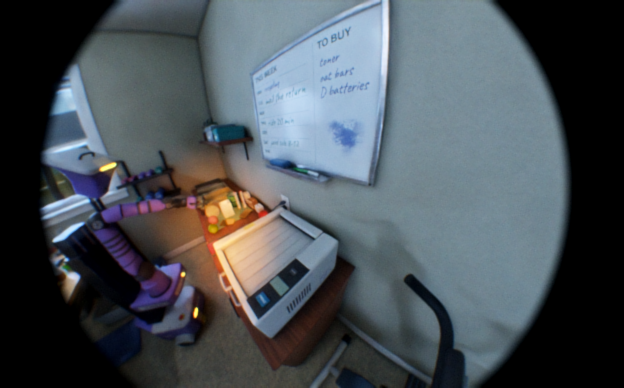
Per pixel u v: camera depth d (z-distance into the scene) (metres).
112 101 0.689
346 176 0.412
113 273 0.449
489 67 0.129
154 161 1.075
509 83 0.117
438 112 0.214
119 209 0.440
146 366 0.461
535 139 0.113
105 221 0.389
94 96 0.579
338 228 0.546
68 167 0.265
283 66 0.424
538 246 0.129
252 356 0.664
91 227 0.341
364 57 0.257
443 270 0.294
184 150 1.259
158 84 0.906
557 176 0.096
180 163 1.263
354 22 0.232
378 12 0.194
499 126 0.149
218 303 0.978
